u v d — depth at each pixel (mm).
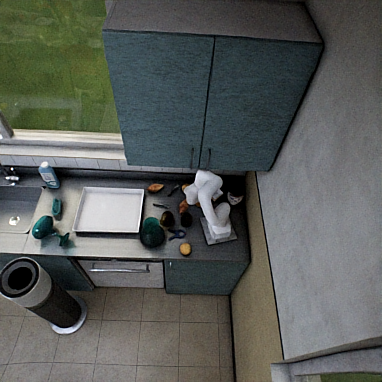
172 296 2528
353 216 785
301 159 1143
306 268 1060
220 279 2123
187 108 1176
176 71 1042
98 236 1843
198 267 1924
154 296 2520
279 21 1035
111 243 1820
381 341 725
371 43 734
